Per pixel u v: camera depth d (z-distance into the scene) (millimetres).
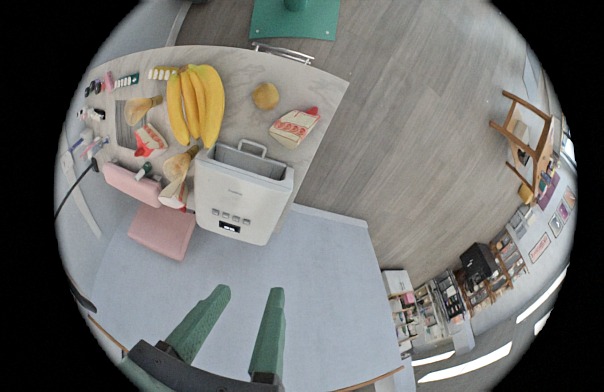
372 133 1142
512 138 711
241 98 295
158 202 368
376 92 942
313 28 639
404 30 607
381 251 2230
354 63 813
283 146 380
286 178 370
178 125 247
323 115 340
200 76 204
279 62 256
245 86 280
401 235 2025
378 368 618
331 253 1271
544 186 493
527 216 2081
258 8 492
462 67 696
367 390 2096
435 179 1457
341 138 1160
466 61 644
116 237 501
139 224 529
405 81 874
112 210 488
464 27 403
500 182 1588
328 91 305
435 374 1498
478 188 1613
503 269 2435
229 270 852
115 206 520
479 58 567
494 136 1086
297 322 777
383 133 1143
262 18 552
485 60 550
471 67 666
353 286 1106
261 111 321
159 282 556
